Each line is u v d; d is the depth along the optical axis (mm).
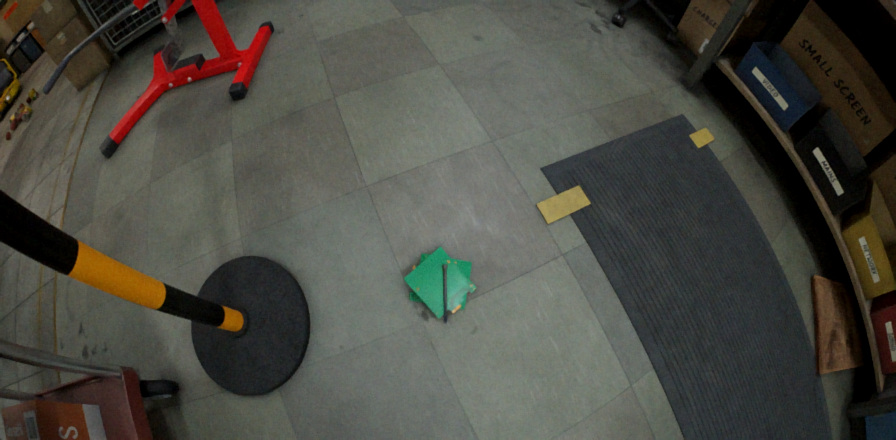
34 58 1479
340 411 491
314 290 585
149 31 1101
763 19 755
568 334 559
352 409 494
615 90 847
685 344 537
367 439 472
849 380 410
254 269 572
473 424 489
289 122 763
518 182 696
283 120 766
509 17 990
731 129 825
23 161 753
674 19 1137
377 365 531
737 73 733
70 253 169
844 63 440
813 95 618
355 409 495
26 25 1083
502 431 483
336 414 488
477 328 564
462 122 765
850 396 381
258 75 852
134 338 503
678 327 553
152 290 291
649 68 917
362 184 686
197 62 806
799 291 574
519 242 637
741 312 558
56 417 189
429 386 518
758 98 692
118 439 286
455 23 958
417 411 498
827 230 666
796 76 663
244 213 650
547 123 773
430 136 744
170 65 745
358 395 506
